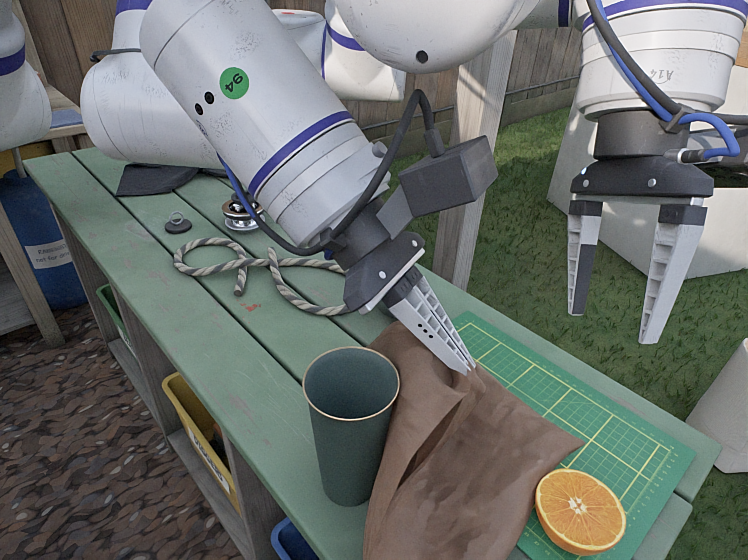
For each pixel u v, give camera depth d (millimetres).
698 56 292
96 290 1200
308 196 330
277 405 516
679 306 1704
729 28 291
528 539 405
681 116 302
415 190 306
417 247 400
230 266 697
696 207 299
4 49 622
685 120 300
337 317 640
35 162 1018
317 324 627
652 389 1371
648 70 299
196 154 465
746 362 1051
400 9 225
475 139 326
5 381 1292
